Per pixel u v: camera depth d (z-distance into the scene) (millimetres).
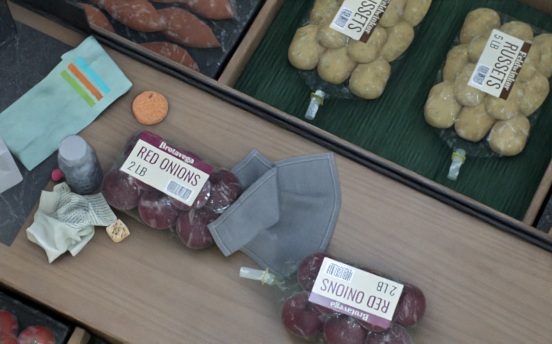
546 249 2406
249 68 2715
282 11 2772
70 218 2388
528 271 2399
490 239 2419
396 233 2425
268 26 2748
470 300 2383
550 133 2678
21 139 2476
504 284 2392
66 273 2407
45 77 2530
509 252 2411
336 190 2451
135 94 2519
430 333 2365
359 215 2437
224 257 2414
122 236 2414
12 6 2581
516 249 2413
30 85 2525
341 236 2424
